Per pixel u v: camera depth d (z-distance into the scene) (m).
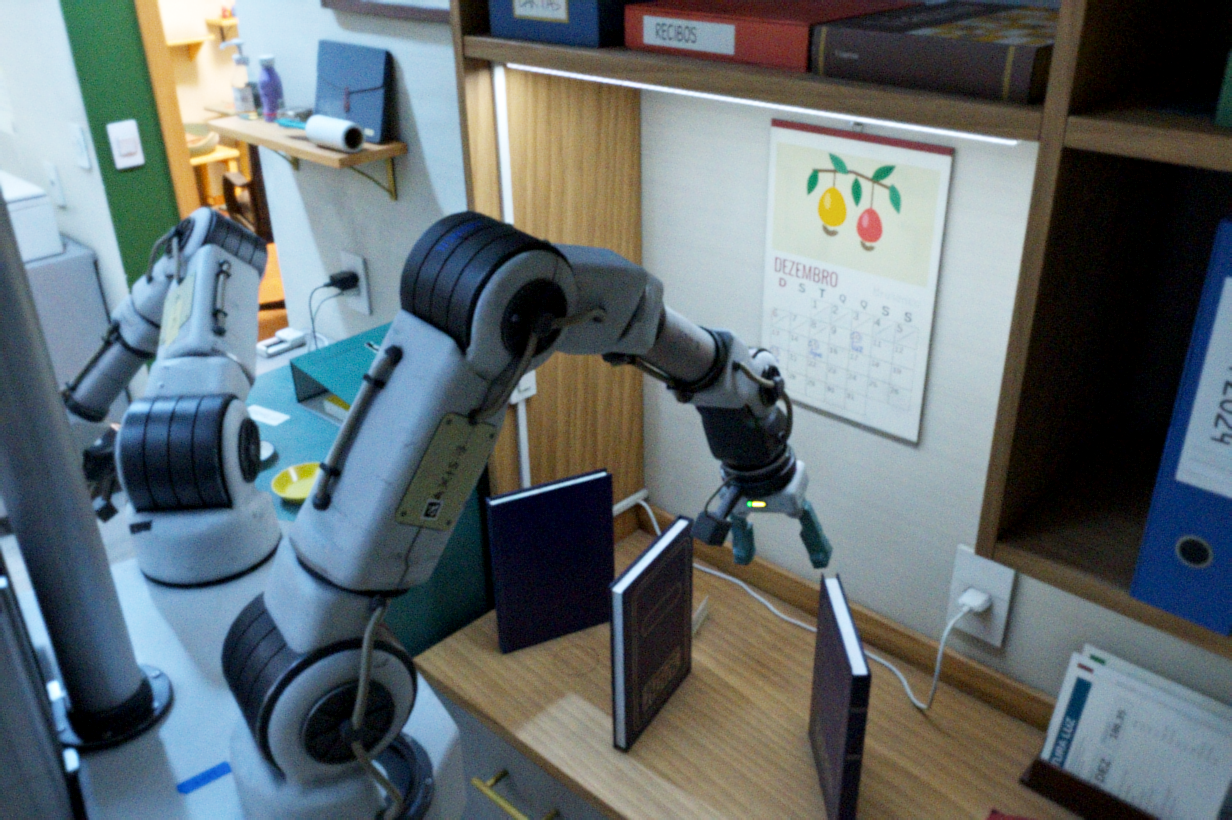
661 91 1.414
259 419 1.574
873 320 1.294
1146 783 1.163
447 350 0.628
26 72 2.983
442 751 0.775
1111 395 1.064
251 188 4.081
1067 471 1.032
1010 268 1.158
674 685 1.393
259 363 2.168
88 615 0.756
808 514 0.972
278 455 1.478
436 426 0.632
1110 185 0.880
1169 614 0.847
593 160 1.410
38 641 0.895
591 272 0.686
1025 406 0.890
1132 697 1.173
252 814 0.684
